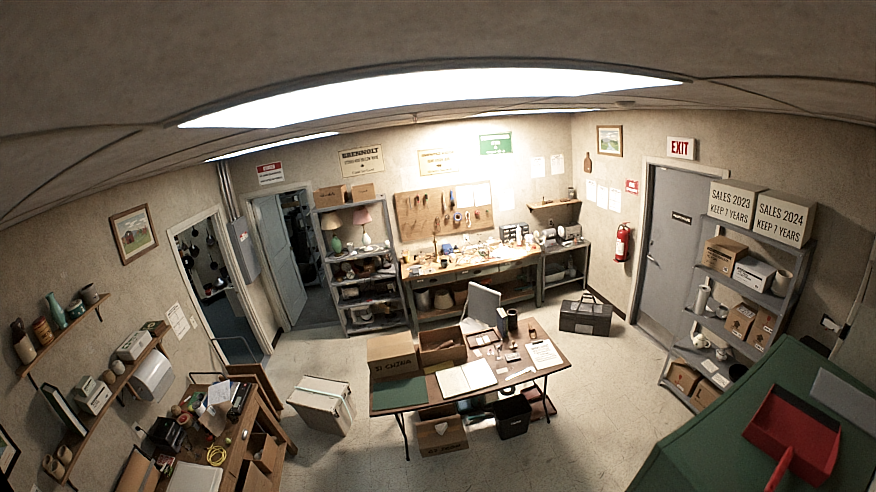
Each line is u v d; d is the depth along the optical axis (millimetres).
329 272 3767
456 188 3865
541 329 2474
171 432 1044
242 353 3308
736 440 350
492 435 2237
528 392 2666
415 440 2230
